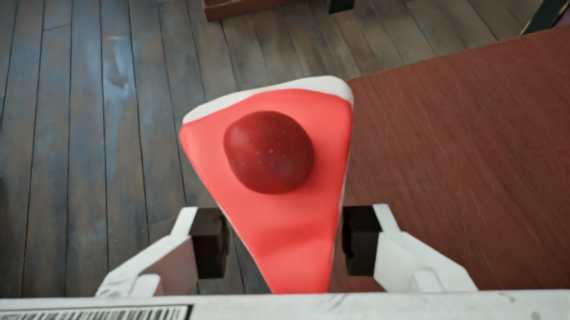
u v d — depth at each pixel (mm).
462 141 301
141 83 1631
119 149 1475
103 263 1260
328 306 72
